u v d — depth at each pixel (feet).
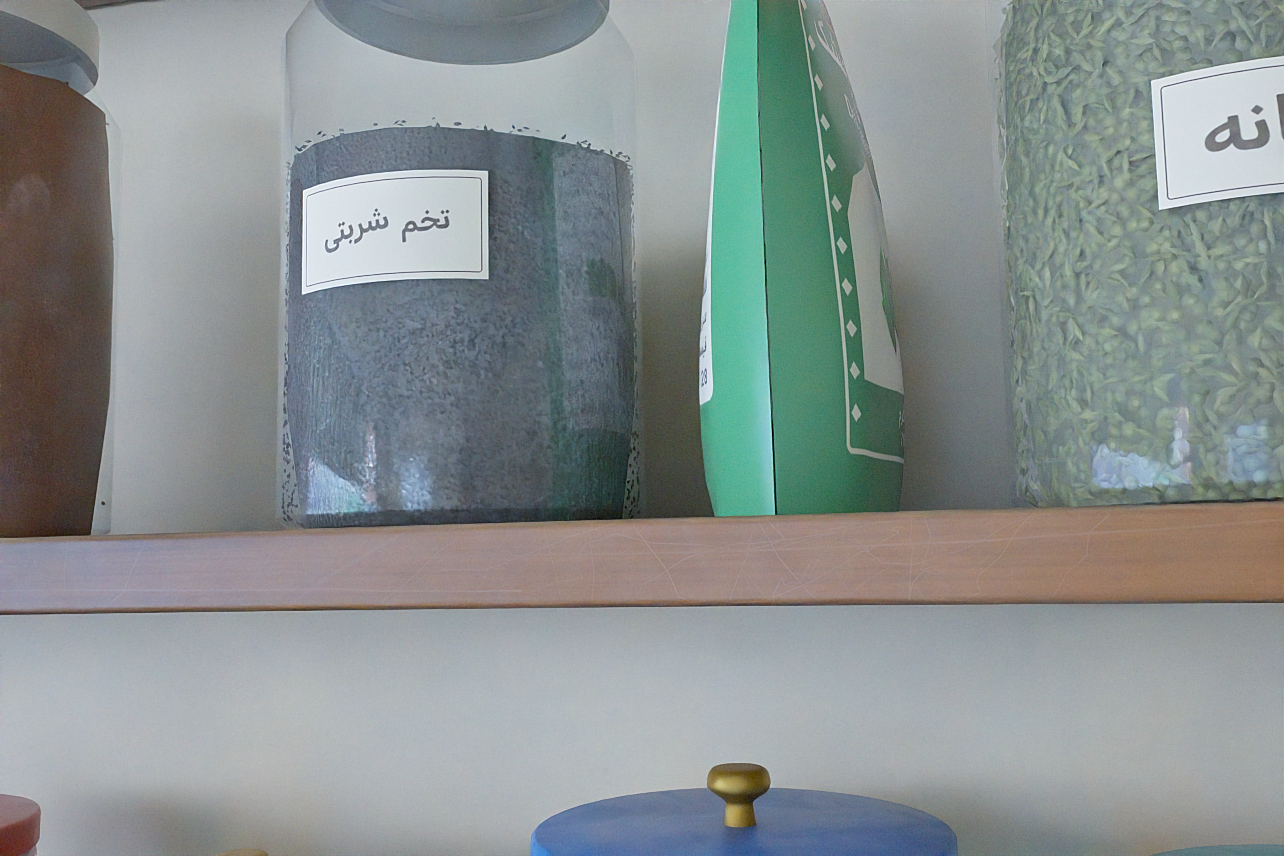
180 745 1.705
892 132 1.532
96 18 1.875
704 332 1.116
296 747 1.658
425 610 1.630
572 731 1.559
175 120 1.818
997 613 1.438
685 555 0.860
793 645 1.497
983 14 1.518
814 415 1.024
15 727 1.779
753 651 1.509
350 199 1.127
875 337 1.099
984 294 1.481
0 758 1.779
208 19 1.822
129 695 1.735
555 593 0.882
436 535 0.912
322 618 1.669
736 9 1.071
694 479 1.552
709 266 1.099
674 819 1.175
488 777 1.582
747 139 1.043
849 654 1.478
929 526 0.818
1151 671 1.388
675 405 1.569
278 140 1.768
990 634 1.438
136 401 1.785
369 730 1.633
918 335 1.497
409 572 0.914
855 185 1.103
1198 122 0.918
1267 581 0.761
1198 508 0.779
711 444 1.099
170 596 0.966
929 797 1.437
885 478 1.112
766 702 1.498
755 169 1.034
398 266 1.105
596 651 1.562
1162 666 1.386
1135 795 1.379
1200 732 1.369
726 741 1.506
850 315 1.052
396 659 1.634
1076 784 1.396
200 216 1.789
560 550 0.885
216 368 1.755
